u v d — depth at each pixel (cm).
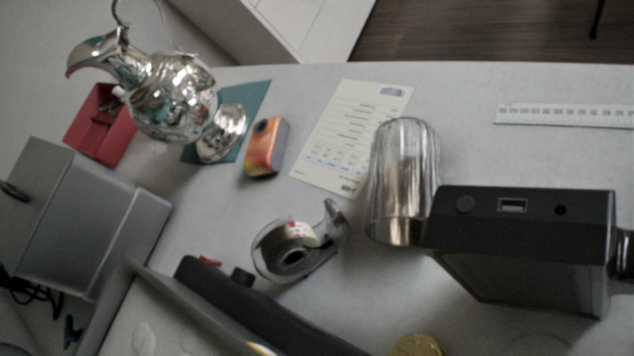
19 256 47.6
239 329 36.7
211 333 35.2
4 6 120.9
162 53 53.4
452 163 40.5
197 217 59.4
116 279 43.7
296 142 54.2
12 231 52.6
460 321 33.9
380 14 201.3
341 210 45.7
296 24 160.5
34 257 48.8
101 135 88.7
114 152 80.0
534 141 36.6
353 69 54.0
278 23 154.3
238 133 60.6
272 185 53.4
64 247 51.4
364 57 194.5
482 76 42.5
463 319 33.8
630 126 32.0
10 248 50.6
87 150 92.1
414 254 38.8
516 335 31.0
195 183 63.1
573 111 35.4
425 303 36.3
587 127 34.3
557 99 36.8
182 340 36.5
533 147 36.4
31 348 69.5
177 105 52.2
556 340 29.2
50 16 131.5
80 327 65.6
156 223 60.4
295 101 57.8
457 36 168.5
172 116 52.6
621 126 32.5
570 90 36.4
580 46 135.7
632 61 123.1
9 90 126.9
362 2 185.5
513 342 30.9
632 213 29.6
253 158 53.3
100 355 42.9
